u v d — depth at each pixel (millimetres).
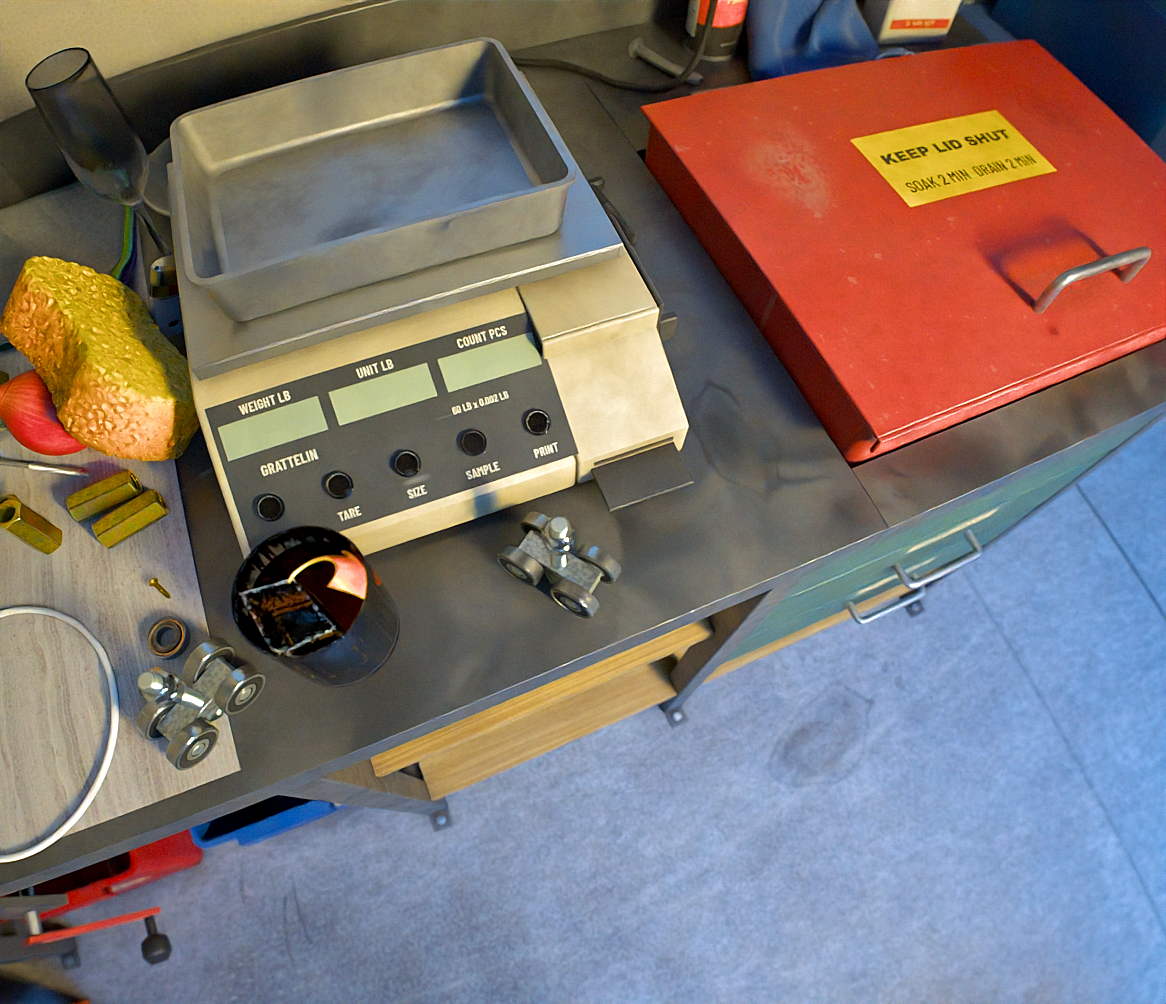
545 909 1206
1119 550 1507
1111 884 1216
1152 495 1569
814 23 762
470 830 1258
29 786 435
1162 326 555
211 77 653
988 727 1344
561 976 1162
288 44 659
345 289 460
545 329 480
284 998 1133
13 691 461
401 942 1178
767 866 1240
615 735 1332
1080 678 1385
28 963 1126
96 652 474
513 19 732
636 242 642
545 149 475
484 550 514
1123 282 573
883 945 1183
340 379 467
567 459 492
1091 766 1310
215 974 1143
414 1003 1138
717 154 620
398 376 473
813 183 607
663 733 1335
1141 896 1204
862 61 727
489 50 514
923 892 1219
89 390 442
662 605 499
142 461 538
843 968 1168
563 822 1267
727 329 601
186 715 433
